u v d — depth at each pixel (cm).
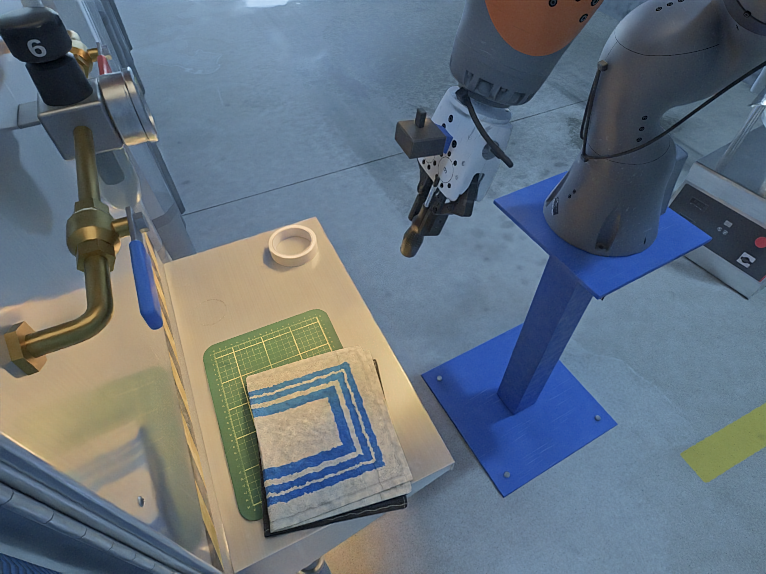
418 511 147.5
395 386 74.2
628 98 75.1
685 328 191.8
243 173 261.4
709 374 178.1
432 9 413.5
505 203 107.2
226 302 85.4
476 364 180.2
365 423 68.3
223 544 58.6
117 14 329.9
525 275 211.0
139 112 42.5
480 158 50.2
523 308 199.0
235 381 74.6
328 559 139.1
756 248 192.7
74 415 31.1
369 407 69.9
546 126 290.2
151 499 39.5
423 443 68.3
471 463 157.0
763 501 148.7
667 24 68.6
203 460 64.6
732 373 178.3
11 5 52.1
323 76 334.4
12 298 28.6
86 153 39.1
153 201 126.6
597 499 149.4
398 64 345.7
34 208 37.3
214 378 75.0
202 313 83.8
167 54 359.1
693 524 144.5
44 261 35.4
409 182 255.1
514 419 165.7
